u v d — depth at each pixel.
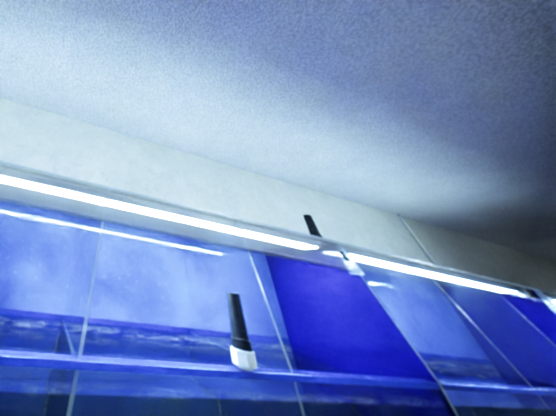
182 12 0.764
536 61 0.752
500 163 1.226
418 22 0.699
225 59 0.897
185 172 1.434
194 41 0.848
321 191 1.807
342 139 1.224
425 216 1.966
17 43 0.960
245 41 0.823
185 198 1.303
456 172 1.349
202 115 1.204
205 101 1.111
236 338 0.355
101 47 0.923
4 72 1.119
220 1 0.720
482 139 1.090
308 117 1.114
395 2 0.663
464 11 0.660
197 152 1.537
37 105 1.316
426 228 2.045
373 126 1.110
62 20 0.844
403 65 0.824
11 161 1.079
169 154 1.486
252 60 0.885
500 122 0.988
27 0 0.797
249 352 0.340
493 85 0.845
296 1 0.693
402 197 1.715
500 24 0.676
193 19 0.779
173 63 0.945
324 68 0.875
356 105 1.011
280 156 1.447
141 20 0.806
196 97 1.096
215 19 0.770
